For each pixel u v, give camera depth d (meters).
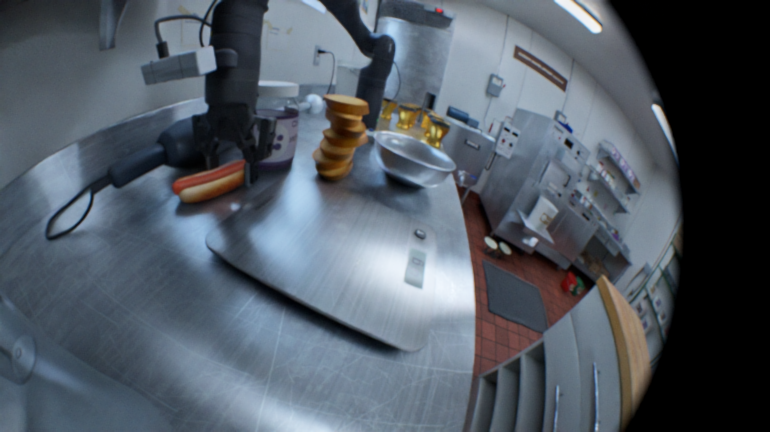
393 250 0.242
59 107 0.199
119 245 0.222
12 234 0.163
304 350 0.167
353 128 0.323
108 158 0.338
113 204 0.281
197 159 0.366
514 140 1.331
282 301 0.201
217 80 0.220
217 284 0.206
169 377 0.130
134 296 0.177
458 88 1.875
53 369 0.088
